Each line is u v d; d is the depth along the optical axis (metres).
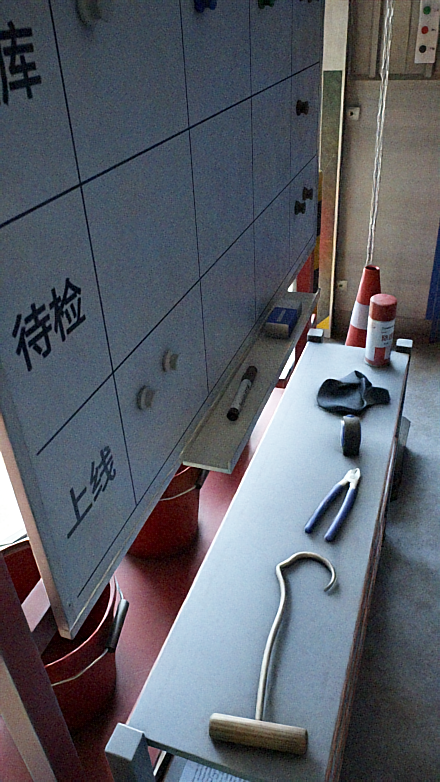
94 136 0.532
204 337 0.877
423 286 2.923
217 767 0.772
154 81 0.620
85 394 0.585
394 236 2.839
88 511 0.625
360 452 1.264
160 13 0.610
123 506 0.703
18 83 0.431
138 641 1.194
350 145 2.686
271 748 0.765
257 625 0.932
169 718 0.817
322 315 3.106
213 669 0.874
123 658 1.165
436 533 2.011
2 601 0.532
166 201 0.690
